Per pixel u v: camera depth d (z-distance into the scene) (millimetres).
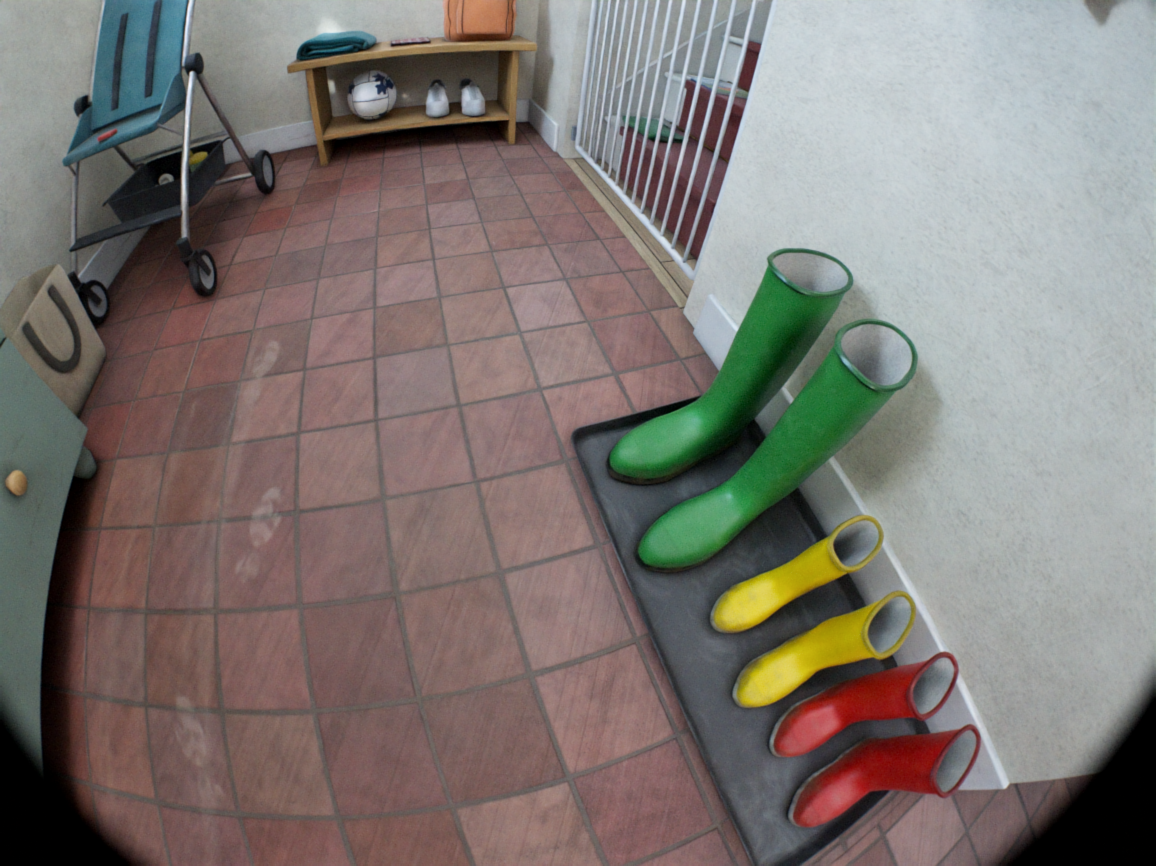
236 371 741
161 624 368
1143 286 155
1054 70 192
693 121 1394
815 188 571
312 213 1200
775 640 493
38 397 355
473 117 1564
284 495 583
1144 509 141
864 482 549
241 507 548
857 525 441
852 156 490
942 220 382
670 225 1281
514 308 965
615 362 879
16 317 440
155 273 930
